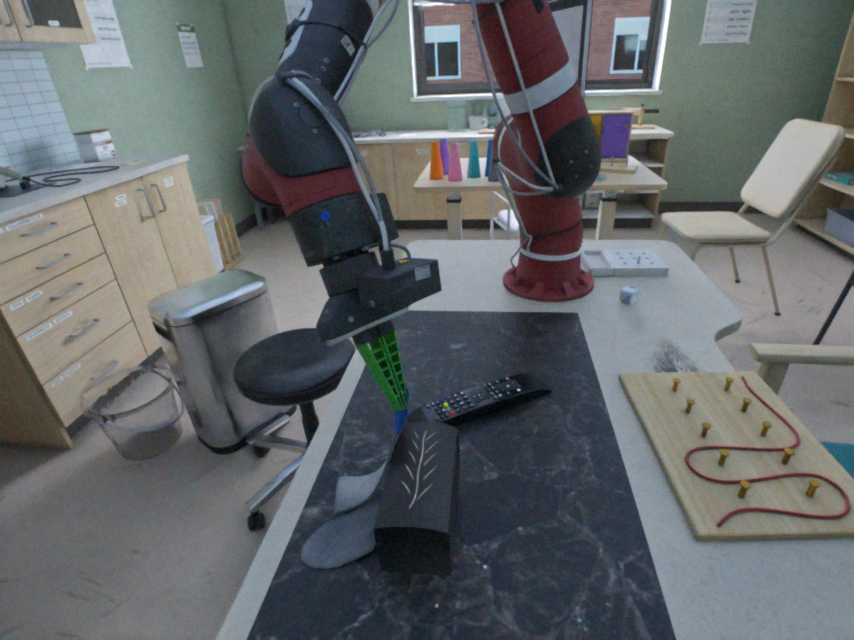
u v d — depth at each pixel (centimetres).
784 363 101.4
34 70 219.3
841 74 318.7
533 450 62.7
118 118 273.1
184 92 331.8
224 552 138.8
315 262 45.5
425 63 396.3
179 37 323.9
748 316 250.4
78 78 244.9
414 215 392.5
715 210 413.3
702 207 413.3
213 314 153.7
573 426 66.4
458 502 55.7
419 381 77.3
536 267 101.7
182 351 152.4
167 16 311.2
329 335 45.1
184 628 119.4
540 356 82.4
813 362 99.1
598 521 52.6
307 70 57.5
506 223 286.9
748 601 43.9
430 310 99.5
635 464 59.8
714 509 51.9
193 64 340.4
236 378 131.9
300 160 42.7
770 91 364.2
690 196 410.2
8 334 155.2
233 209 399.7
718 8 341.6
